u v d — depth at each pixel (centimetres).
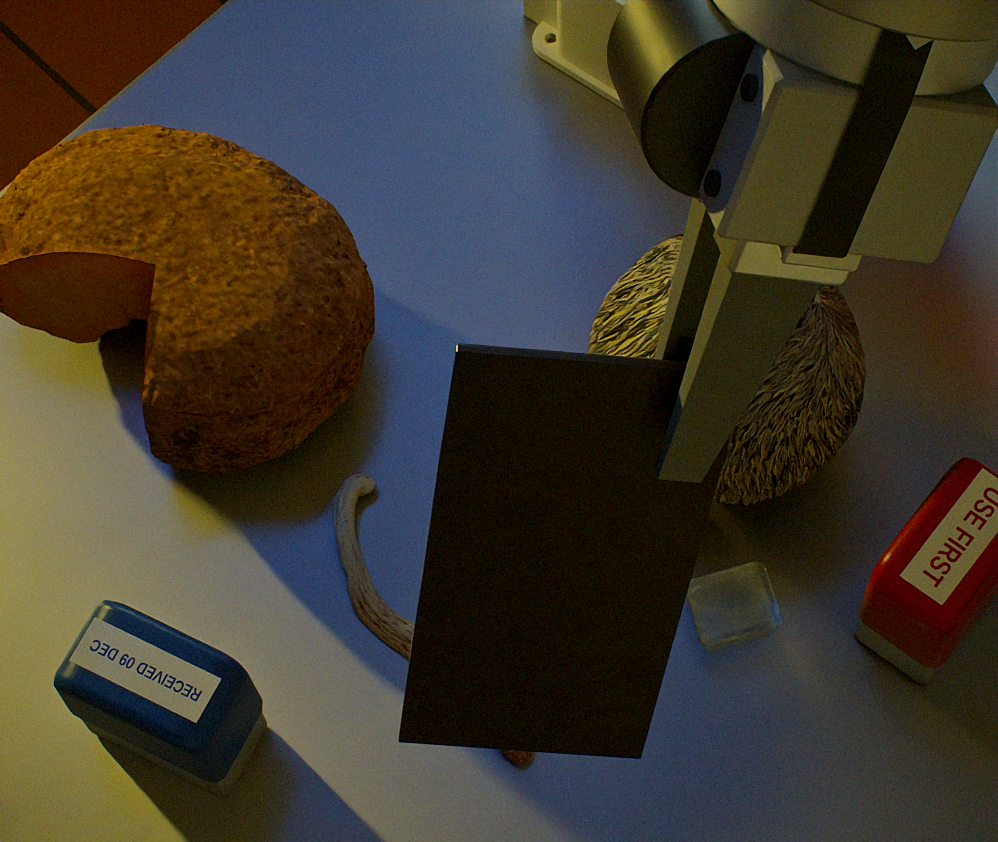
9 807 94.4
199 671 87.9
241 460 95.9
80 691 88.0
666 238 94.4
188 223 94.6
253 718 91.6
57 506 98.9
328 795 94.1
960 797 93.3
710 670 95.4
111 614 88.9
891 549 89.0
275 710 95.4
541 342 100.9
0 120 208.6
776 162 54.0
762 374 60.5
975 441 98.6
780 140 53.6
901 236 55.9
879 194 55.1
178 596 97.3
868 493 97.9
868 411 99.2
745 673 95.3
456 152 104.3
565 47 104.2
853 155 54.1
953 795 93.3
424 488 98.7
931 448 98.6
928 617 88.5
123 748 95.1
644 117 54.7
